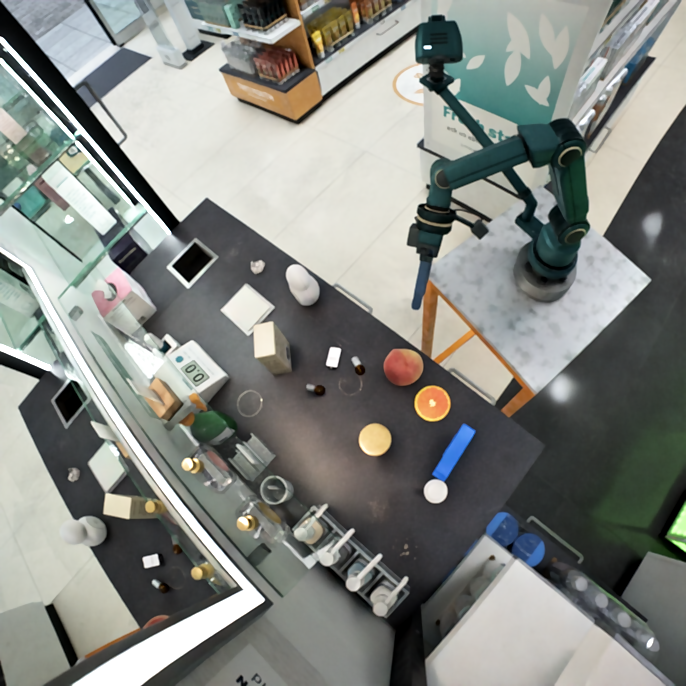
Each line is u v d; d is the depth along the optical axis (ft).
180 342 3.329
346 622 1.836
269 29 6.643
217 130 9.228
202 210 3.904
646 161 6.533
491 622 1.621
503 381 5.581
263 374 3.060
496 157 1.697
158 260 3.763
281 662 1.150
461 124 5.211
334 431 2.783
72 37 15.038
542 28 3.331
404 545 2.393
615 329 5.484
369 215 7.194
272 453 2.905
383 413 2.765
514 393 5.480
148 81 11.357
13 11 18.370
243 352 3.168
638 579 3.894
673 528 4.107
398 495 2.529
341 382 2.914
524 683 1.491
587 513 4.619
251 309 3.267
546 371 2.609
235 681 0.925
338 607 1.953
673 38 7.673
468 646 1.598
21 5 18.514
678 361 5.073
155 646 0.747
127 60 12.506
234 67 8.262
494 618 1.626
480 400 2.661
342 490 2.613
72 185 3.003
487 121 4.826
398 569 2.339
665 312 5.392
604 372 5.285
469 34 3.931
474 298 2.929
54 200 3.723
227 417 2.816
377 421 2.752
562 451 5.017
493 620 1.623
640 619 2.949
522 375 2.636
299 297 3.022
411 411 2.731
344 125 8.337
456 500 2.440
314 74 7.892
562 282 2.671
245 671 0.988
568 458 4.960
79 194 3.103
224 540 1.712
